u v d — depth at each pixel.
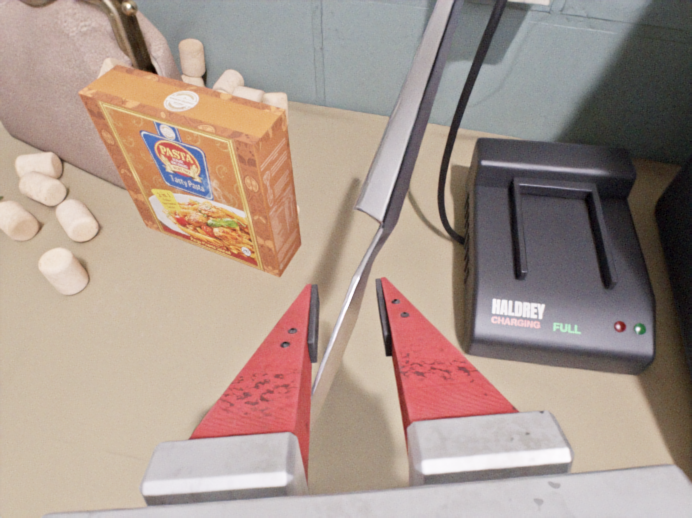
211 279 0.358
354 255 0.372
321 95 0.489
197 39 0.475
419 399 0.100
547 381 0.307
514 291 0.298
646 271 0.302
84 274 0.349
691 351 0.293
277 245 0.333
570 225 0.328
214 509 0.073
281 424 0.097
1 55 0.354
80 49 0.314
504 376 0.309
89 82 0.325
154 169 0.318
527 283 0.299
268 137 0.269
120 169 0.337
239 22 0.448
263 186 0.283
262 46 0.462
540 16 0.373
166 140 0.287
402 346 0.119
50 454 0.280
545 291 0.296
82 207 0.377
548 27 0.378
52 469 0.274
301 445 0.102
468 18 0.389
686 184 0.334
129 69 0.304
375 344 0.324
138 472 0.274
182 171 0.305
